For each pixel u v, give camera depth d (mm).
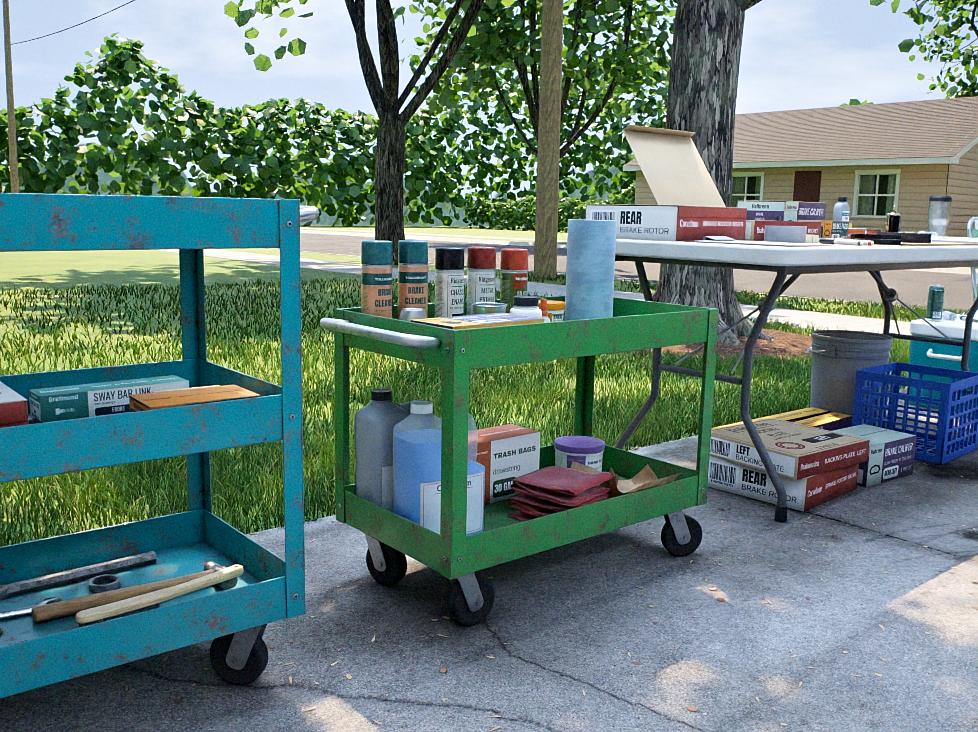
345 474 1993
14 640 1392
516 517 2014
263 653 1536
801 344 5825
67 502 2423
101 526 2239
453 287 1988
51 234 1190
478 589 1784
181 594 1511
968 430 3190
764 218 3116
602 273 2220
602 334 1851
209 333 5804
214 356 4956
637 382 4421
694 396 4126
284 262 1408
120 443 1288
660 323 1963
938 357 3905
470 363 1640
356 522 1934
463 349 1618
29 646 1246
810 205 3153
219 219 1334
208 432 1371
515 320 1762
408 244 1916
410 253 1918
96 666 1311
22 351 4937
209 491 1796
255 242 1376
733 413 3653
